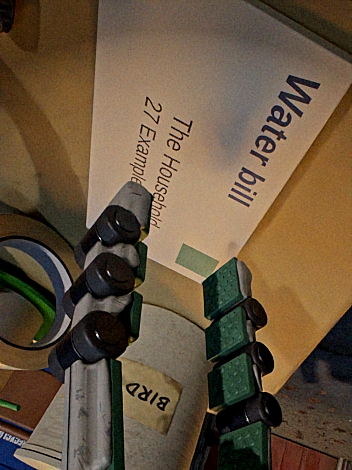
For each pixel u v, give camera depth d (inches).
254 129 6.52
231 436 5.87
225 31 5.48
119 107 7.05
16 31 6.81
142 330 12.33
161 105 6.74
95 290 4.61
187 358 12.41
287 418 87.56
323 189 7.28
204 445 94.72
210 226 8.74
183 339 12.51
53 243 11.31
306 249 8.66
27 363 10.80
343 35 5.26
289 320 11.10
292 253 8.91
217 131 6.78
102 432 3.75
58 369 4.49
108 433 3.75
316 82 5.61
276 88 5.87
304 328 11.17
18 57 7.21
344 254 8.40
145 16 5.67
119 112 7.14
